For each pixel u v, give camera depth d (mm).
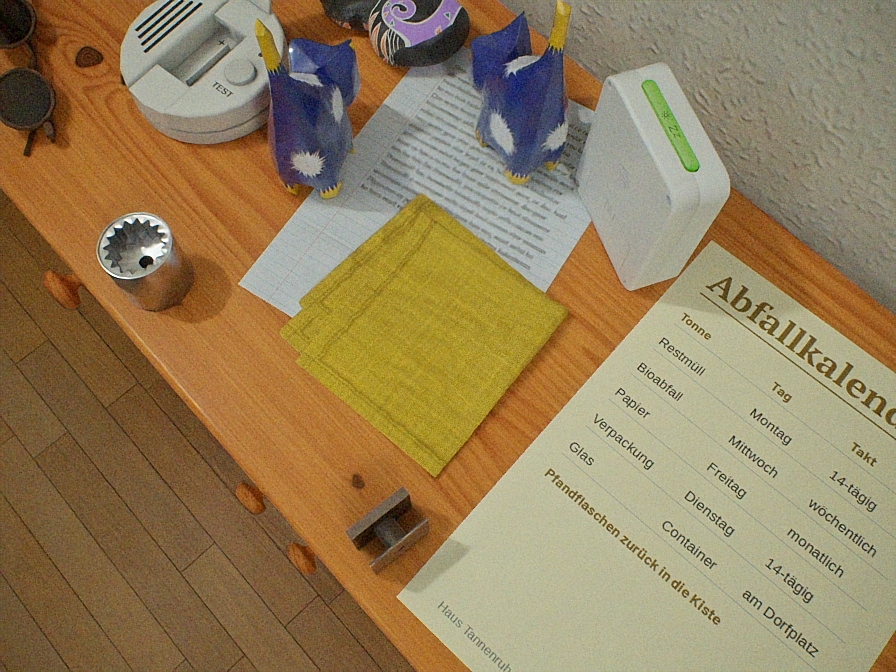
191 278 519
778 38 470
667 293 519
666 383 496
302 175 515
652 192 439
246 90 539
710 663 436
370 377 493
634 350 504
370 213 541
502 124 510
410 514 466
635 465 477
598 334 509
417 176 552
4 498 1370
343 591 1312
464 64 588
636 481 473
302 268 526
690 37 521
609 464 477
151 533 1348
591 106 575
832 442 482
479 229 536
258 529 1350
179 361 502
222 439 484
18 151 561
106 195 548
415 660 437
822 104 478
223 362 502
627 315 514
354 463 478
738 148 555
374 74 586
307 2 612
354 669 1268
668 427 485
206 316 514
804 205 543
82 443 1406
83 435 1411
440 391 489
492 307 509
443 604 447
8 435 1412
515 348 495
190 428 1416
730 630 442
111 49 595
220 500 1368
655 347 505
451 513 467
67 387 1445
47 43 597
